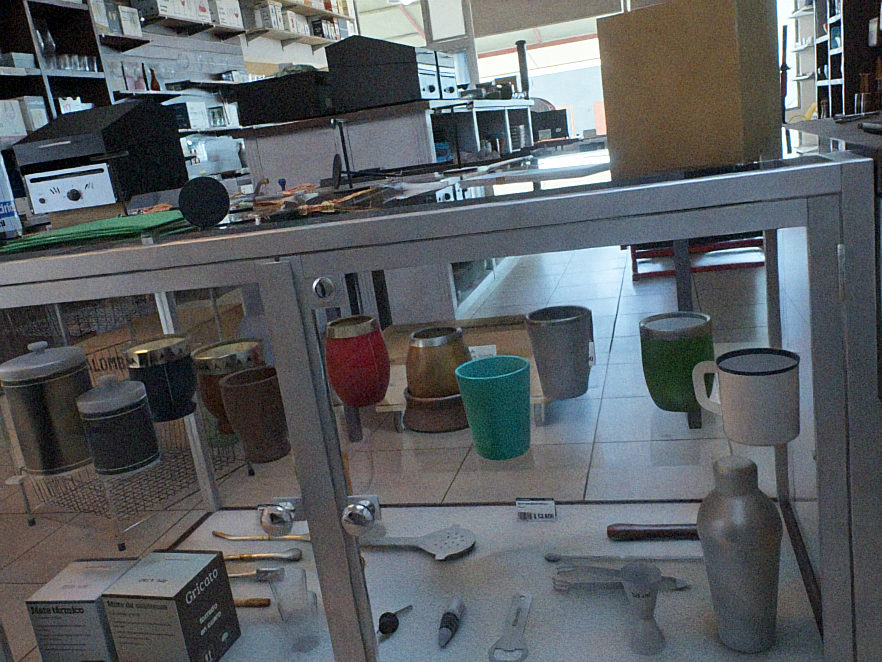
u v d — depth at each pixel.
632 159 0.697
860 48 6.231
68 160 3.123
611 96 0.692
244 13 7.912
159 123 3.089
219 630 1.021
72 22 5.257
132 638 0.979
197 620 0.981
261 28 7.710
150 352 1.109
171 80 6.594
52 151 2.832
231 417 0.920
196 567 1.003
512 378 0.816
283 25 8.301
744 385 0.771
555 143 8.055
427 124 4.093
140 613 0.963
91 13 5.224
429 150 4.117
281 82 4.215
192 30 6.865
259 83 4.246
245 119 4.321
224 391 0.913
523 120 7.451
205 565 1.005
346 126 4.195
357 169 4.241
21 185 4.823
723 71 0.633
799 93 9.181
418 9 11.051
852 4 6.167
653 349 0.888
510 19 9.688
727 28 0.623
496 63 13.482
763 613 0.873
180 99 6.696
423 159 4.137
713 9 0.625
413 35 11.813
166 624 0.956
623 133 0.695
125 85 5.847
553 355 0.976
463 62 9.989
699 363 0.840
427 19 9.976
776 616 0.897
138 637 0.975
